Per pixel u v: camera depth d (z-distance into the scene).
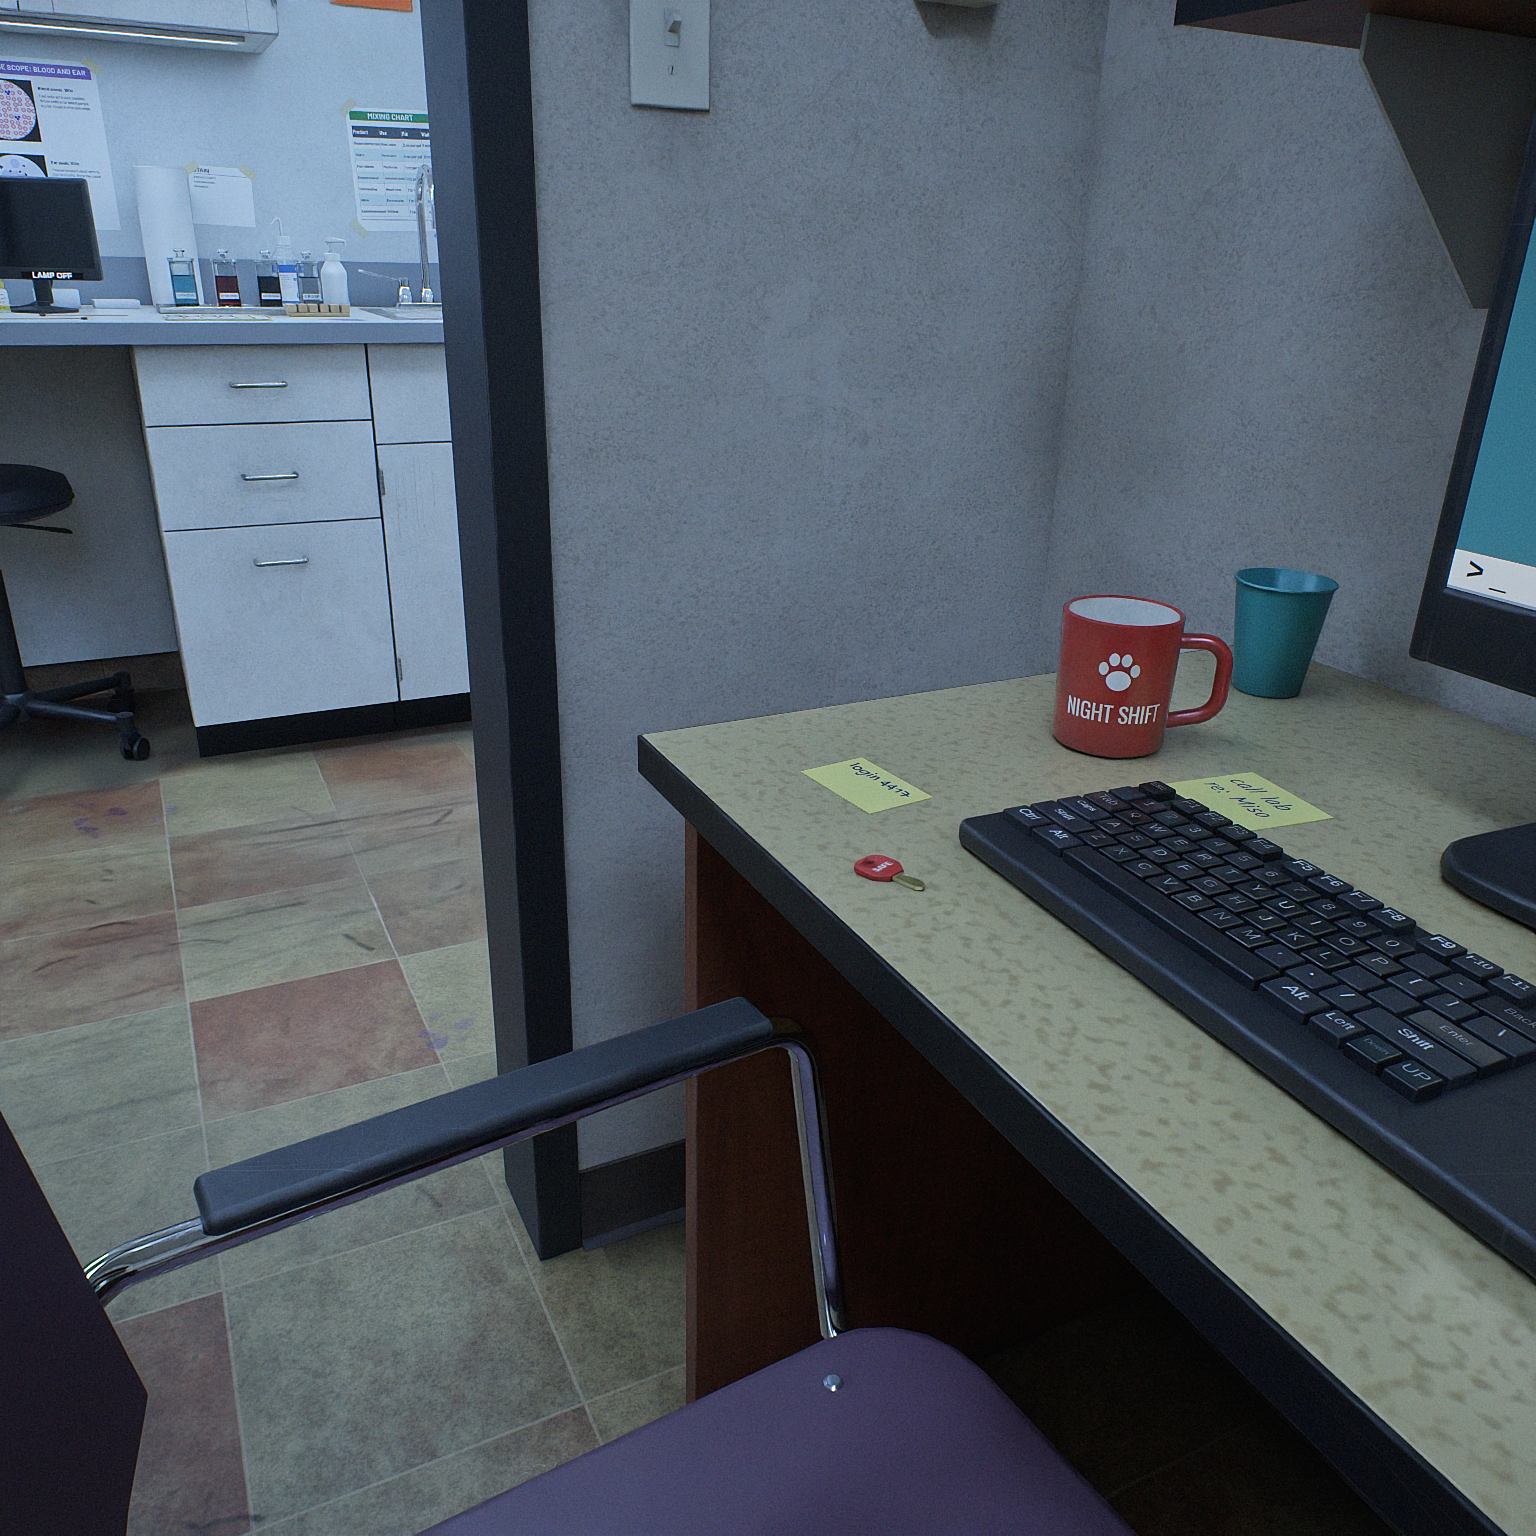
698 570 1.192
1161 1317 1.346
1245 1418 1.232
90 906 2.098
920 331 1.209
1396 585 0.999
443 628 2.757
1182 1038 0.551
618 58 0.998
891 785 0.801
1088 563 1.323
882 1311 1.184
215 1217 0.532
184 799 2.502
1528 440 0.669
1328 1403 0.387
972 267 1.210
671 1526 0.639
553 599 1.124
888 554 1.285
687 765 0.824
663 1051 0.649
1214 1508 1.142
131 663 3.049
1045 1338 1.316
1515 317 0.665
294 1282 1.358
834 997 1.010
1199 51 1.092
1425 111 0.799
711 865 0.908
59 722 2.871
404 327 2.479
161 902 2.117
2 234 2.395
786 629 1.261
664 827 1.279
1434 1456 0.361
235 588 2.532
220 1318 1.311
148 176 2.611
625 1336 1.304
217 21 2.408
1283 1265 0.428
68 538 2.869
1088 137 1.217
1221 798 0.797
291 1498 1.127
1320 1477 1.174
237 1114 1.614
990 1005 0.571
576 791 1.218
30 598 2.877
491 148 0.969
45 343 2.219
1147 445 1.220
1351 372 1.006
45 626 2.912
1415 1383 0.384
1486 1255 0.435
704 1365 1.097
